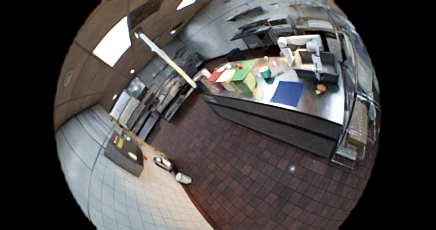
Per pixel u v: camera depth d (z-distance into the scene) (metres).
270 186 1.334
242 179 1.673
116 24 0.540
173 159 3.041
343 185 0.489
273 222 0.917
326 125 0.611
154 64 5.796
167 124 4.855
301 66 0.964
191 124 3.572
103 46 0.644
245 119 1.788
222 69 2.092
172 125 4.444
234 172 1.838
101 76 1.192
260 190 1.385
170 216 1.007
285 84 1.000
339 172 0.677
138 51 2.426
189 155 2.793
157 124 5.849
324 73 0.605
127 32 0.992
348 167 0.523
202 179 2.127
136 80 4.974
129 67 2.836
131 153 1.381
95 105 1.537
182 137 3.470
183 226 0.940
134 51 2.110
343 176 0.577
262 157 1.700
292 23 1.722
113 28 0.554
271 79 1.170
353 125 0.425
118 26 0.622
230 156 2.088
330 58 0.631
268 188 1.332
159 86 6.312
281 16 1.693
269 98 1.047
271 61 1.355
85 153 0.568
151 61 5.640
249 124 1.863
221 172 1.988
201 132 3.035
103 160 0.873
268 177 1.444
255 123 1.655
